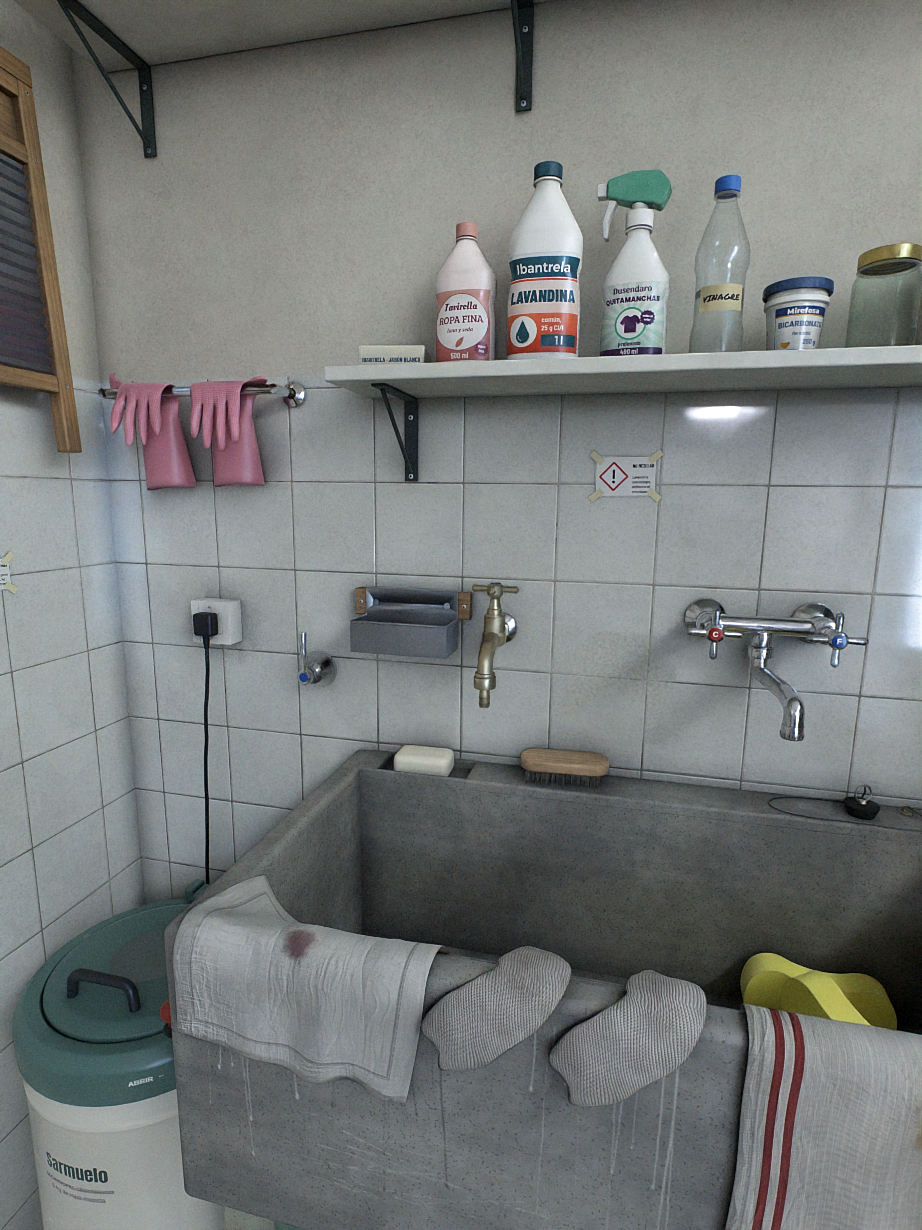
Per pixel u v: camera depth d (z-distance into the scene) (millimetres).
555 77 917
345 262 1031
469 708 1114
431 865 1087
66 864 1158
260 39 983
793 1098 540
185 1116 719
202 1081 704
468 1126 632
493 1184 637
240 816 1265
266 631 1180
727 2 855
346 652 1150
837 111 848
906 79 825
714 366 781
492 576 1064
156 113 1061
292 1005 643
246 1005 651
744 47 859
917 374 794
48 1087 858
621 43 891
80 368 1128
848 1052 533
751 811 952
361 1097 656
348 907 1075
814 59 844
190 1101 713
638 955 1028
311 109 1003
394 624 1021
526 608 1060
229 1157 714
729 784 1032
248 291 1077
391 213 1002
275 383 1094
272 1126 691
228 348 1103
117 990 945
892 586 929
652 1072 546
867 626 946
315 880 948
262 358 1092
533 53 918
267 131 1024
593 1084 558
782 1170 553
